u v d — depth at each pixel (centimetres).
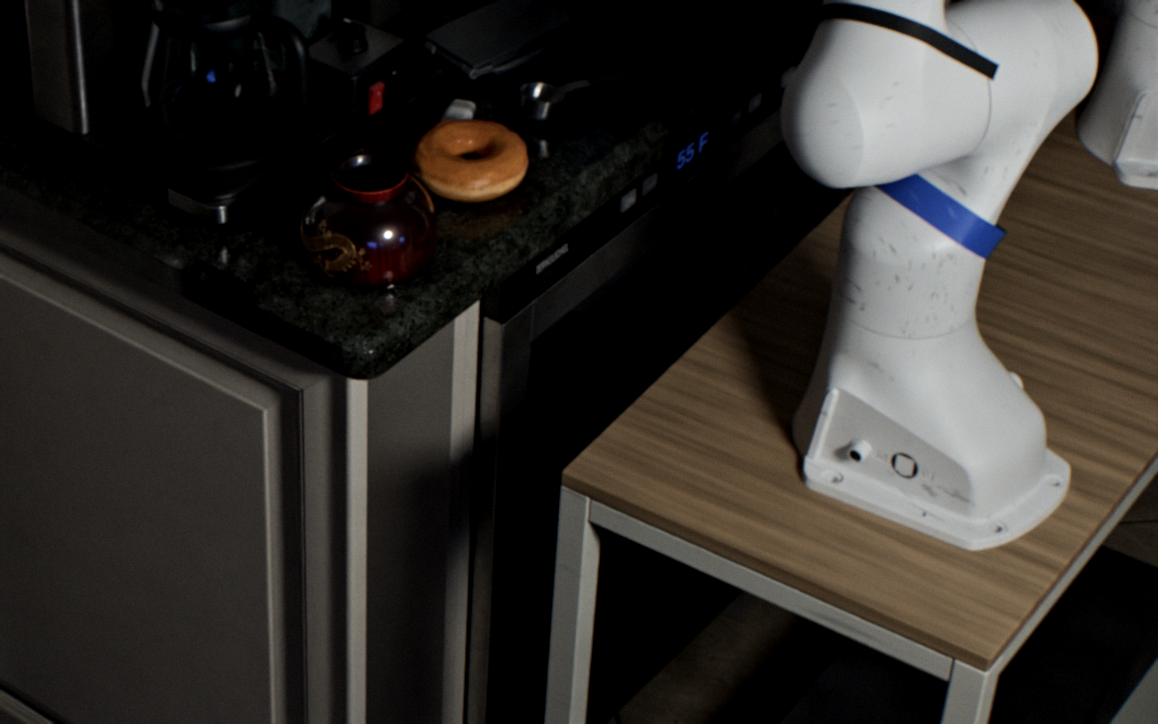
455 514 240.9
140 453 239.5
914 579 198.1
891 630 196.4
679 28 238.0
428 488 240.0
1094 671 265.7
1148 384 214.8
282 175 221.7
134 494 243.8
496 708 260.2
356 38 226.9
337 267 211.1
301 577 232.0
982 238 193.7
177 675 255.2
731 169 249.7
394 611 253.5
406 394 235.2
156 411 234.2
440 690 254.9
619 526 209.6
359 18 237.7
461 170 218.4
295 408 220.3
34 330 241.3
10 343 245.3
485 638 252.2
